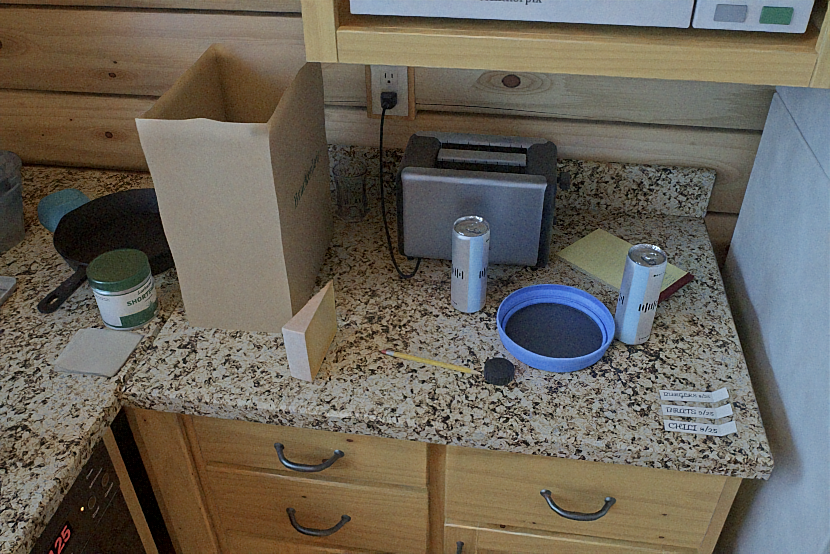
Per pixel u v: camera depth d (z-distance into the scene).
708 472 0.987
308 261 1.229
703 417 1.019
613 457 0.998
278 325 1.163
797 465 1.009
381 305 1.226
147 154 1.003
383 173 1.483
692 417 1.021
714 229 1.479
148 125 0.977
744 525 1.200
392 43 0.865
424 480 1.146
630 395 1.056
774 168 1.206
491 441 1.017
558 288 1.213
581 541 1.179
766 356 1.170
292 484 1.206
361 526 1.246
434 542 1.276
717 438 0.991
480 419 1.023
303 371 1.067
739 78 0.826
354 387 1.075
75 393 1.070
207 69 1.187
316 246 1.277
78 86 1.518
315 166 1.214
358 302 1.233
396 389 1.071
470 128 1.434
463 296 1.183
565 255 1.323
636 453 0.987
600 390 1.065
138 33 1.420
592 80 1.331
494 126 1.427
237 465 1.220
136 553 1.207
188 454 1.215
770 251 1.193
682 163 1.397
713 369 1.097
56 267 1.322
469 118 1.431
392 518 1.218
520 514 1.159
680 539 1.136
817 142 1.035
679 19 0.809
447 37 0.851
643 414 1.027
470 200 1.218
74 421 1.026
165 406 1.083
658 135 1.386
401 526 1.228
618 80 1.324
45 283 1.284
